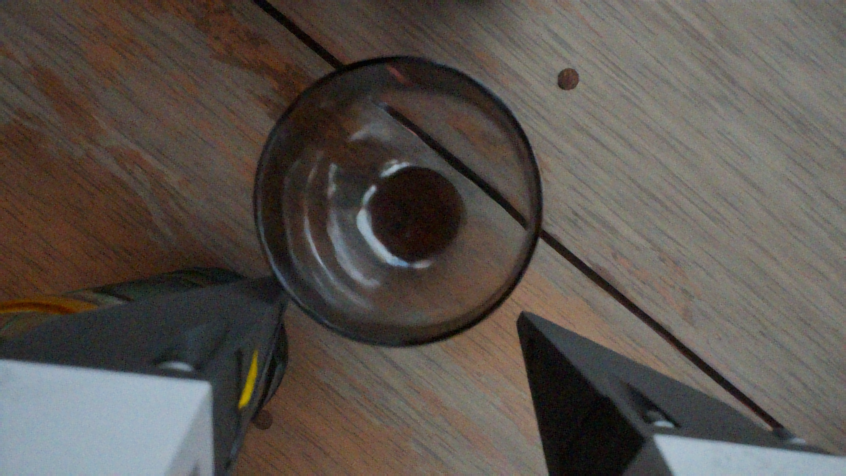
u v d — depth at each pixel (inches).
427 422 8.70
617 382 3.80
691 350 8.47
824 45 8.03
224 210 8.51
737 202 8.26
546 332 4.72
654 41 8.10
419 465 8.77
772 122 8.15
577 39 8.12
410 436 8.73
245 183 8.47
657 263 8.37
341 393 8.71
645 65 8.13
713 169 8.23
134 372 2.51
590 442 3.55
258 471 8.85
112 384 2.31
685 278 8.38
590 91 8.18
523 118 8.24
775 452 2.95
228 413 3.14
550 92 8.20
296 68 8.30
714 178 8.24
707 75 8.12
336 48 8.24
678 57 8.11
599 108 8.20
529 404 8.63
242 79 8.34
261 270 8.58
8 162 8.55
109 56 8.36
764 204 8.25
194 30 8.29
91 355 2.60
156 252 8.60
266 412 8.74
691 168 8.23
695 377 8.52
